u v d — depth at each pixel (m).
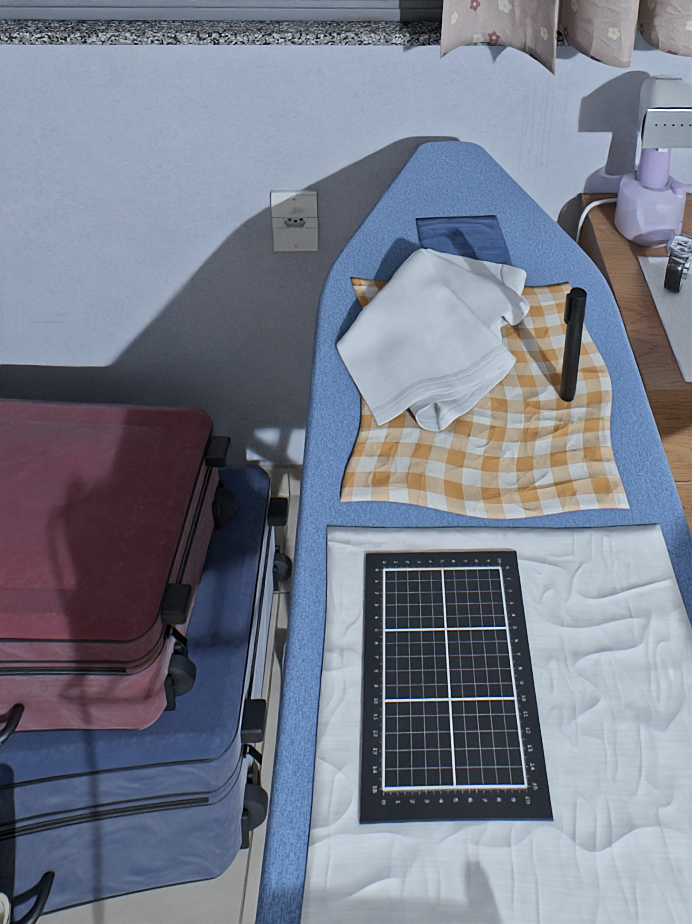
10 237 1.530
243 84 1.420
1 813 1.212
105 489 1.281
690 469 1.217
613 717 0.689
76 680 1.158
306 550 0.800
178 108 1.435
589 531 0.820
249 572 1.404
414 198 1.262
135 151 1.466
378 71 1.418
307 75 1.417
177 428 1.387
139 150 1.466
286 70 1.412
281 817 0.637
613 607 0.759
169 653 1.216
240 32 1.360
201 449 1.365
